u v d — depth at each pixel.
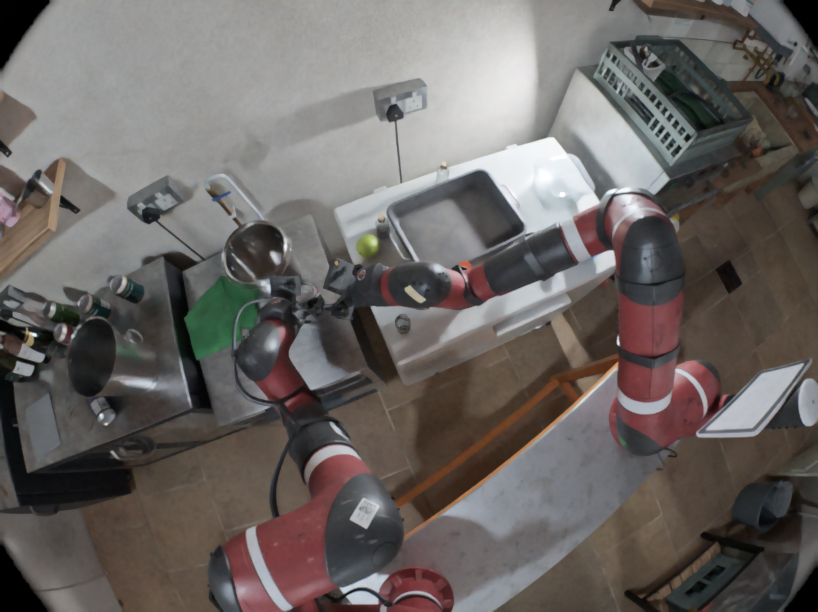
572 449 0.933
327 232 1.455
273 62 0.688
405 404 1.755
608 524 1.551
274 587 0.284
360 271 0.749
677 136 0.800
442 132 1.167
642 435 0.586
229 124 0.787
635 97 0.961
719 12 0.646
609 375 0.993
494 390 1.773
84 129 0.562
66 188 0.653
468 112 1.117
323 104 0.867
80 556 1.276
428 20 0.736
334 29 0.674
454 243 1.068
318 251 1.098
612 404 0.962
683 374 0.637
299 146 0.969
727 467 1.599
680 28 0.942
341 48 0.729
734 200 2.151
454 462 1.543
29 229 0.514
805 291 1.931
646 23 0.904
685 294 1.921
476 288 0.765
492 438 1.573
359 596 0.814
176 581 1.433
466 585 0.824
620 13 0.846
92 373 0.780
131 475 1.607
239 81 0.692
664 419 0.565
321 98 0.846
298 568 0.300
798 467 1.310
